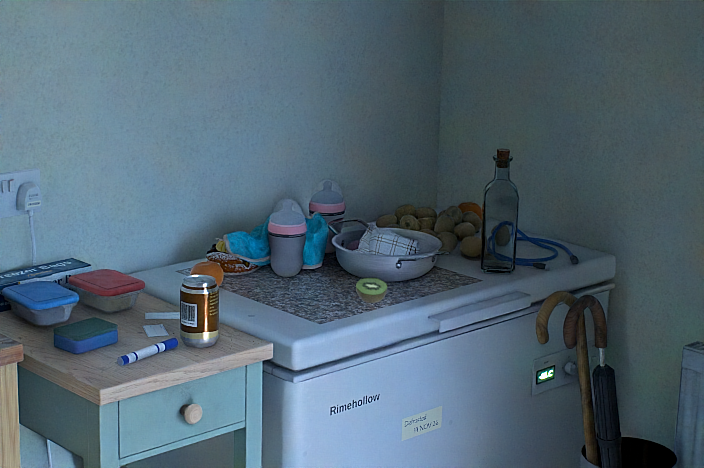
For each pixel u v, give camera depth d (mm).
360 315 2802
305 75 3335
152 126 3076
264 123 3282
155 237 3140
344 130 3452
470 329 2971
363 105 3477
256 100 3253
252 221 3316
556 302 2914
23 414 2628
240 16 3175
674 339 3264
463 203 3447
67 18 2885
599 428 3046
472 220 3362
